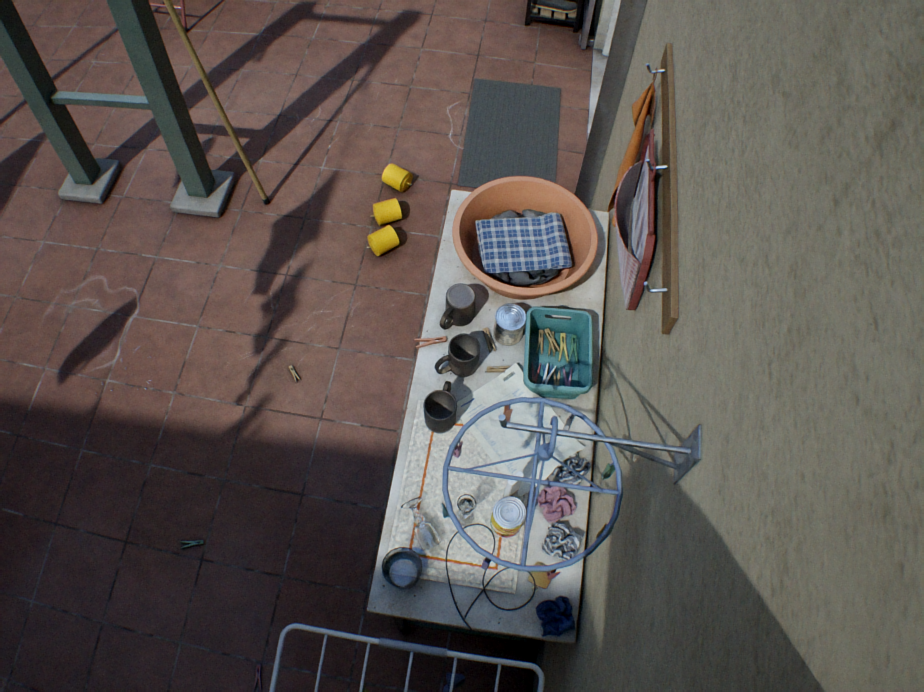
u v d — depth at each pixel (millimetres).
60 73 3560
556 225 2015
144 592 2340
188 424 2643
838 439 563
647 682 985
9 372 2716
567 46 3700
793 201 735
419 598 1618
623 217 1641
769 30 862
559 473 1751
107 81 3523
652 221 1349
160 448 2593
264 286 2939
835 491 552
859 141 587
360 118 3401
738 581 727
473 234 2066
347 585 2386
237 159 3264
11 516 2437
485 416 1831
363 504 2524
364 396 2720
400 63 3596
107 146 3300
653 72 1513
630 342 1580
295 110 3421
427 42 3681
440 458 1777
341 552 2439
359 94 3481
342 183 3206
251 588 2367
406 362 2793
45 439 2588
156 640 2264
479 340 1941
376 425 2667
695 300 1089
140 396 2689
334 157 3279
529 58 3642
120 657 2228
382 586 1629
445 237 2099
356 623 2327
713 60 1143
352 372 2766
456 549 1671
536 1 3687
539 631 1589
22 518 2436
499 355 1921
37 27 3762
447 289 2014
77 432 2608
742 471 777
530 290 1867
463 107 3453
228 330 2838
